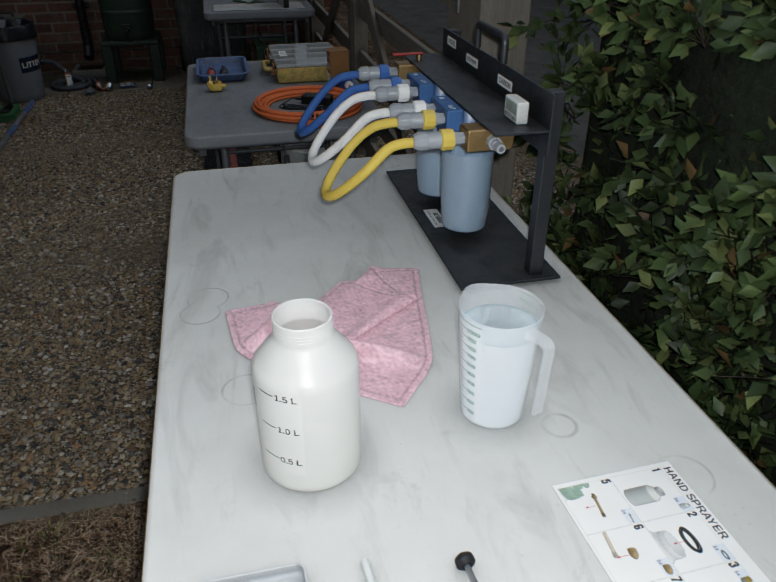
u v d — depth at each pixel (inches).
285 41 193.74
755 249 44.71
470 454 34.75
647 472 33.69
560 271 50.84
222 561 29.30
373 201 61.69
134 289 105.84
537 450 35.00
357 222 57.95
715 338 46.95
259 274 50.37
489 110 47.03
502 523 31.05
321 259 52.35
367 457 34.55
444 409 37.67
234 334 43.57
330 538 30.33
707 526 30.90
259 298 47.51
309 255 52.90
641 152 51.83
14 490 71.25
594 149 61.76
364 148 142.91
